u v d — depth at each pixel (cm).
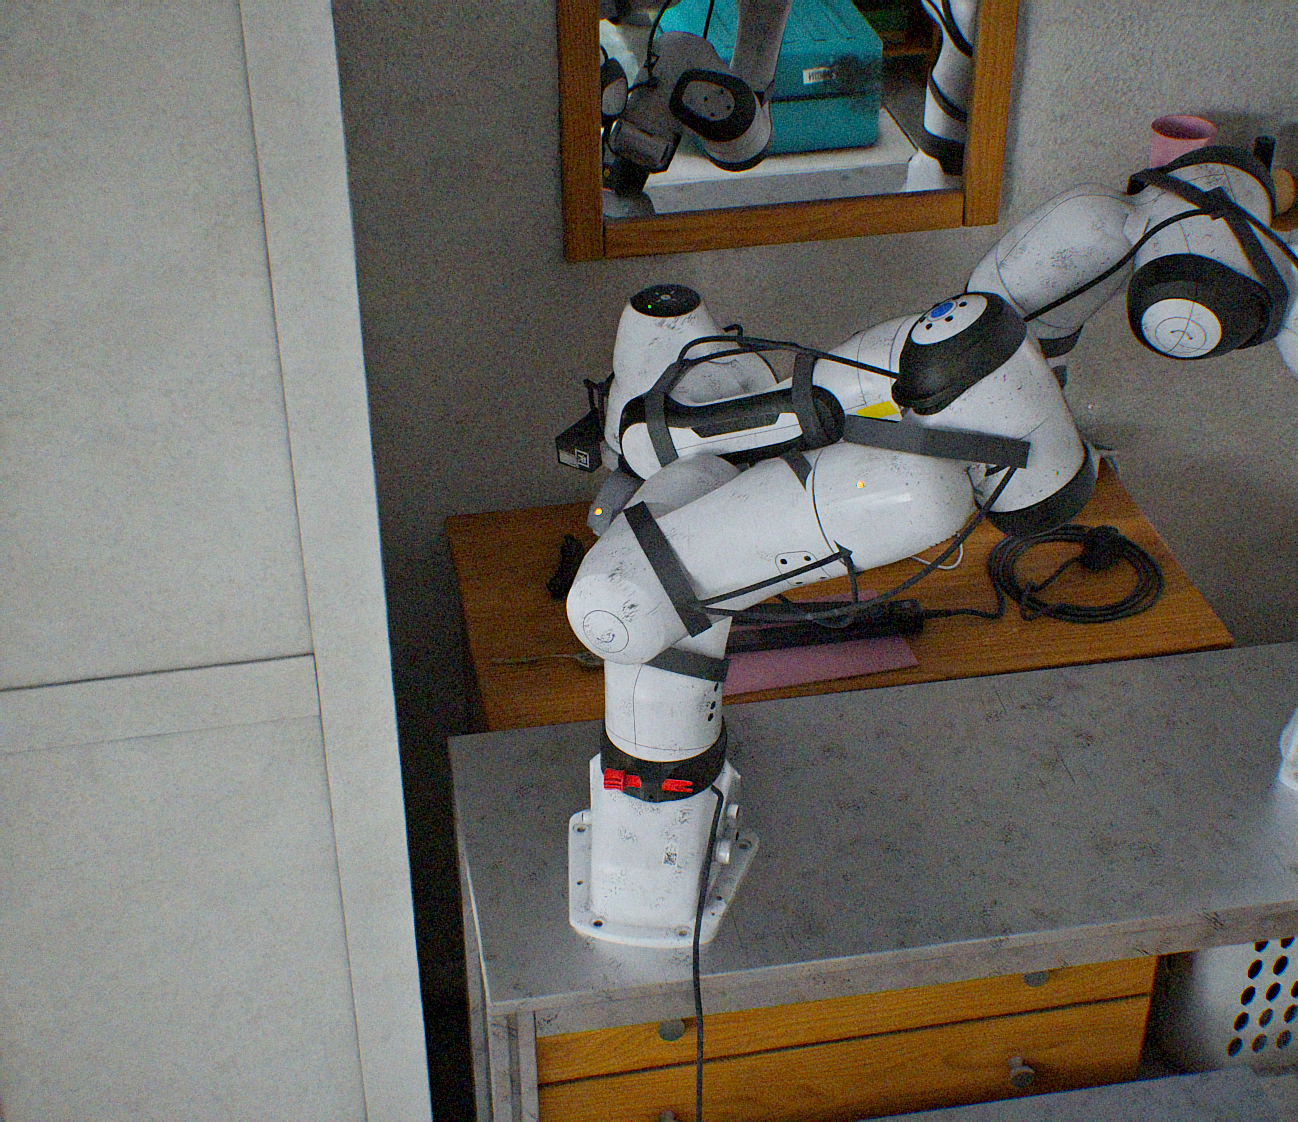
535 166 240.5
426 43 230.2
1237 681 230.9
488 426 258.1
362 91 231.8
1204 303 180.9
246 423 184.4
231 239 174.7
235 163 171.2
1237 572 293.9
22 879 207.4
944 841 209.8
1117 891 203.9
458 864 228.7
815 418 192.4
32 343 176.5
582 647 238.4
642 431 203.2
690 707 195.3
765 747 222.0
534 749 221.8
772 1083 266.2
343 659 199.6
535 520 259.8
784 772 218.6
